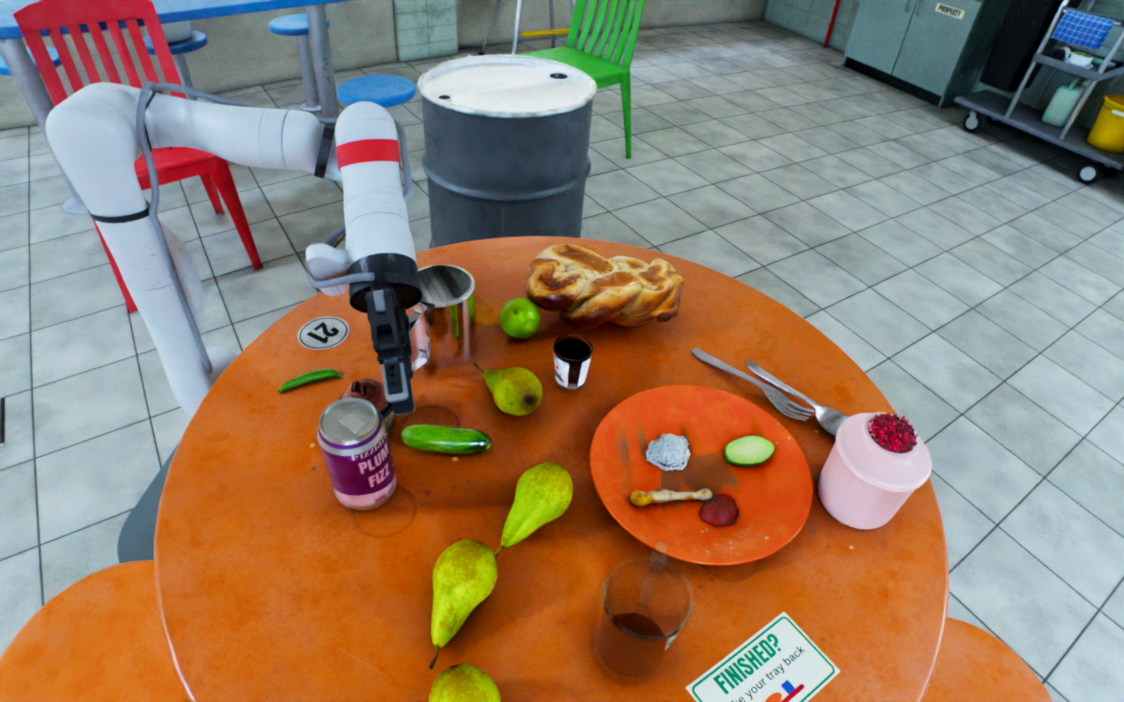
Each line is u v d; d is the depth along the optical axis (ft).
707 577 2.053
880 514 2.139
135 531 3.575
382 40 12.295
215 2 6.895
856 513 2.163
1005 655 2.891
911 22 13.269
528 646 1.845
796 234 8.628
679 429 2.495
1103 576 4.923
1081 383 6.781
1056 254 8.996
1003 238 9.192
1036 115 12.152
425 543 2.072
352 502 2.072
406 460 2.313
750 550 2.055
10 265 6.952
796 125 11.713
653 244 8.121
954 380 6.642
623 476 2.294
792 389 2.686
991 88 13.486
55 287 6.709
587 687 1.767
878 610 1.991
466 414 2.499
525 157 5.151
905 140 11.780
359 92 7.523
